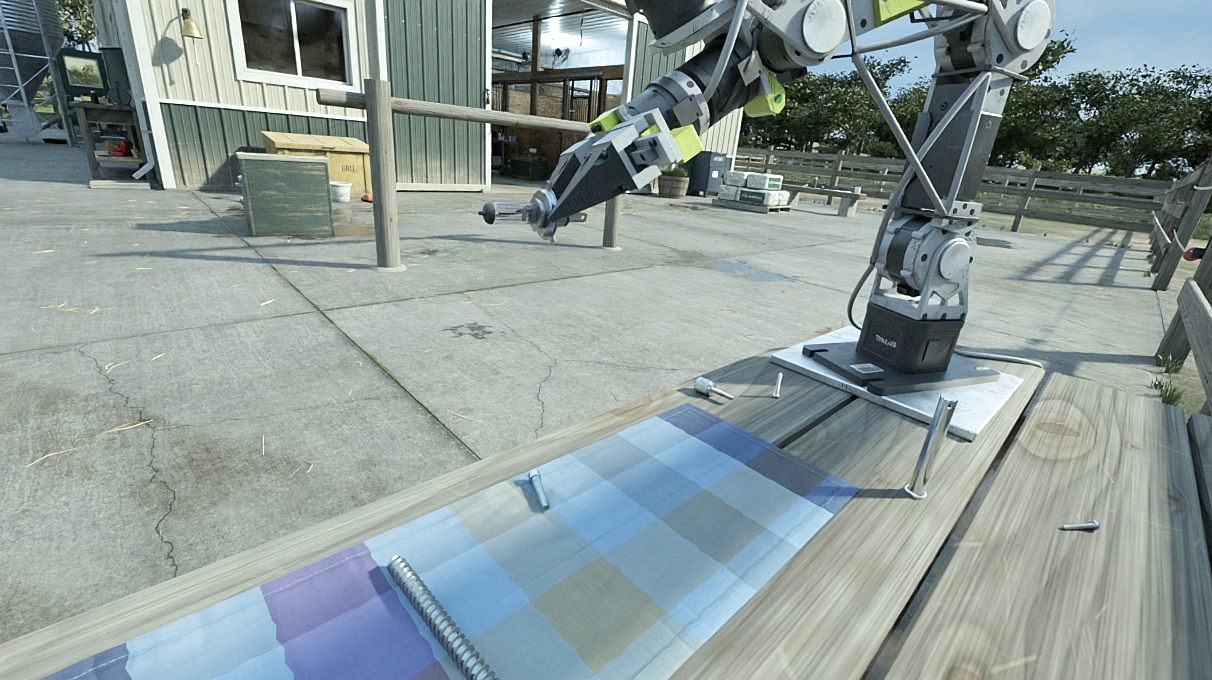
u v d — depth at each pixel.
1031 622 0.292
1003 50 0.481
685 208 8.820
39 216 3.852
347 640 0.245
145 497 1.167
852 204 10.167
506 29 13.450
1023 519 0.384
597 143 0.381
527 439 1.545
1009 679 0.257
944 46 0.515
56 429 1.376
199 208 4.750
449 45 7.228
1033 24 0.469
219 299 2.464
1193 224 4.955
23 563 0.969
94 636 0.236
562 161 0.453
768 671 0.251
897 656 0.264
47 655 0.225
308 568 0.283
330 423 1.530
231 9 5.557
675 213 7.913
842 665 0.257
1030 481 0.435
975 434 0.488
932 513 0.381
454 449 1.462
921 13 0.512
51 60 9.521
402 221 5.030
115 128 12.976
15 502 1.113
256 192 3.744
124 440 1.359
